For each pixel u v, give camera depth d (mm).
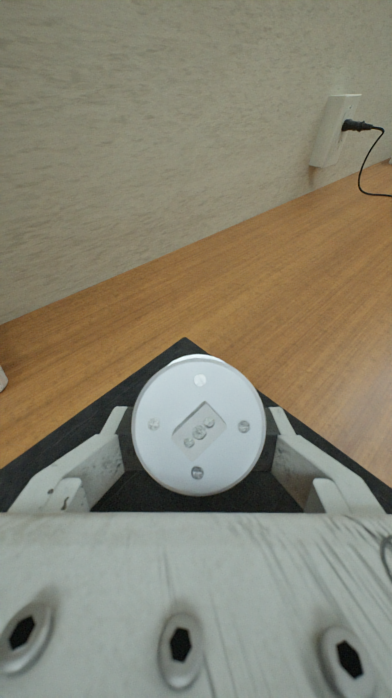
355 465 184
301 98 428
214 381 73
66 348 269
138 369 249
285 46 351
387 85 599
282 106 409
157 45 251
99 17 214
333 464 67
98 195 291
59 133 237
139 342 274
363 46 463
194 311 311
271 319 300
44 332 285
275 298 329
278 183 520
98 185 285
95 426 205
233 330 287
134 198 323
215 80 310
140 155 298
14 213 247
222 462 70
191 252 415
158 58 258
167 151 318
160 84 272
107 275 360
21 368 250
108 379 241
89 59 223
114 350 266
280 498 170
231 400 72
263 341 275
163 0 236
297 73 392
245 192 465
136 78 254
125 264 371
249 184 460
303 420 212
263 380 240
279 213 531
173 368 73
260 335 282
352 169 730
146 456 70
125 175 299
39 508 55
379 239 445
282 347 269
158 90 274
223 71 311
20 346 271
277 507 166
